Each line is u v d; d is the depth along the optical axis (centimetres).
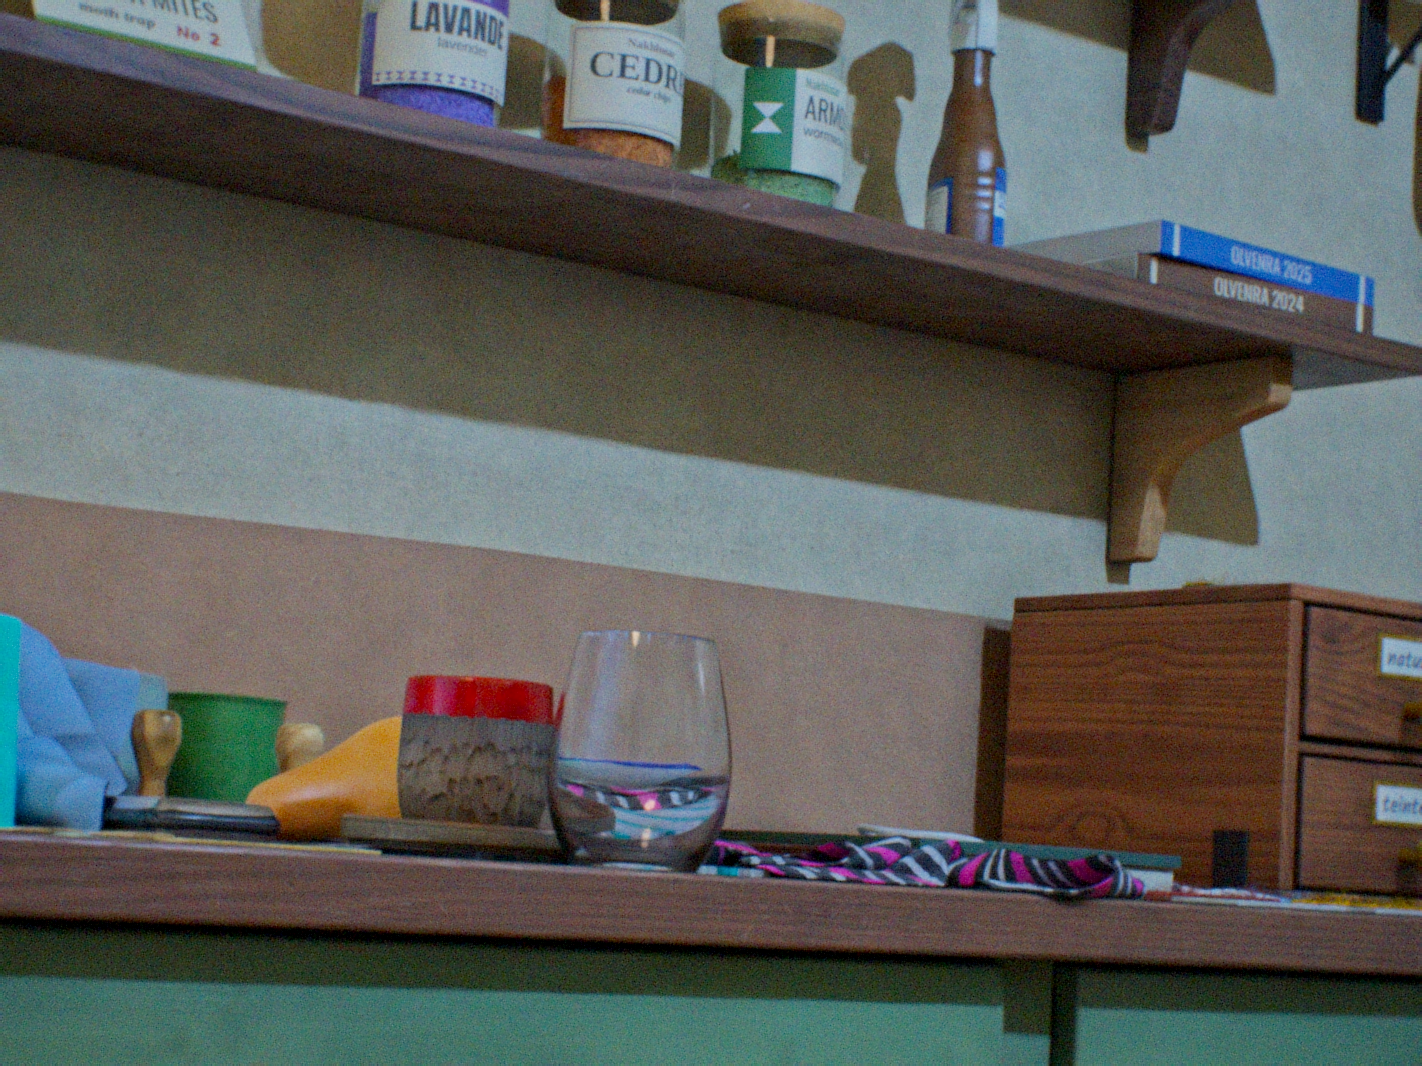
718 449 207.7
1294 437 243.6
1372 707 201.5
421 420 193.1
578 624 199.7
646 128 187.5
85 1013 114.1
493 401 196.6
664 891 127.8
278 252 187.4
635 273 202.7
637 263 199.3
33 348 177.0
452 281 195.2
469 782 138.3
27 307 176.9
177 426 182.5
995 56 211.7
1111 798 208.8
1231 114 241.3
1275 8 245.2
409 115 170.0
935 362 220.3
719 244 191.7
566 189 178.7
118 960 115.0
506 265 197.8
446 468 194.1
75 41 157.6
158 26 167.7
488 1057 125.0
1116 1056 147.0
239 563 184.5
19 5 169.5
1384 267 251.7
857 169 216.7
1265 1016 153.6
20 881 110.1
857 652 214.3
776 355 211.2
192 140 172.0
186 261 183.5
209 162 177.3
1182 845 202.9
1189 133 238.1
